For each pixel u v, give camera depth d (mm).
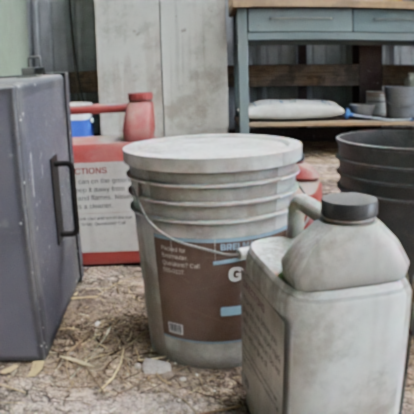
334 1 2875
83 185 1470
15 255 957
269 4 2884
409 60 3752
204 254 925
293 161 945
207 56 3116
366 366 658
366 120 3195
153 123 1492
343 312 634
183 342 988
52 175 1129
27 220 950
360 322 642
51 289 1089
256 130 3872
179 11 3059
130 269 1501
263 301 728
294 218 826
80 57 3770
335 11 2921
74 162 1455
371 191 1037
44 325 1016
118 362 1017
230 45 3746
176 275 952
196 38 3093
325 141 3833
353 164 1053
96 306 1267
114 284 1398
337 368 650
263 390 755
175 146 1043
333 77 3593
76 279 1352
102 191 1477
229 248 923
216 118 3197
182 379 951
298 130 3869
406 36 2950
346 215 626
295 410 669
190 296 953
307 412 663
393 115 3232
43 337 1015
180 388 927
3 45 2925
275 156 904
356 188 1069
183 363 1002
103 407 873
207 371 980
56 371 984
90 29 3726
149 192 941
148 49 3109
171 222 919
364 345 650
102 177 1468
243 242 926
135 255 1524
